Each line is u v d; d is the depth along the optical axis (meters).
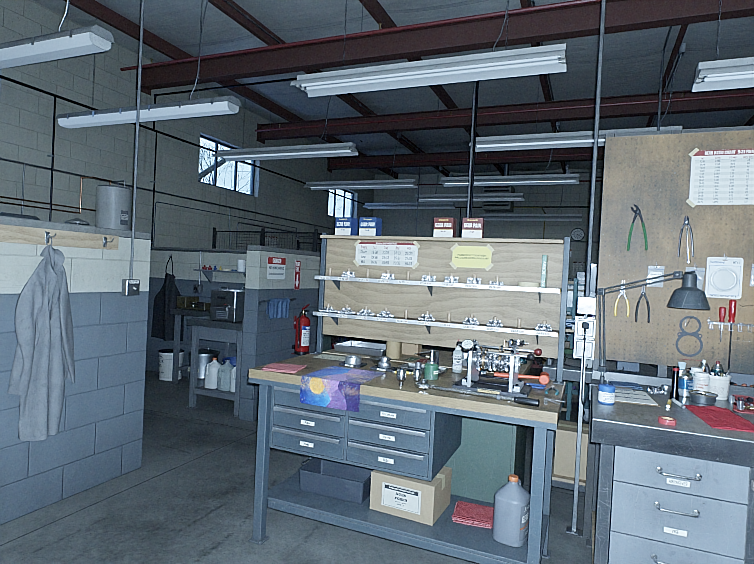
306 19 5.721
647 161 2.724
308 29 5.960
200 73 6.752
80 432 3.070
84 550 2.480
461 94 7.872
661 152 2.698
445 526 2.450
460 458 2.955
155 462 3.611
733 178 2.574
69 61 6.139
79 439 3.066
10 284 2.655
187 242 8.080
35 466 2.827
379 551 2.603
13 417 2.704
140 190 7.194
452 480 2.973
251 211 9.502
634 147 2.748
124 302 3.312
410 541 2.365
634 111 7.232
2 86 5.467
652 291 2.712
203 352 5.785
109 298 3.207
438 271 2.929
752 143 2.545
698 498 1.889
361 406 2.430
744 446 1.794
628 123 8.867
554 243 2.631
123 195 6.423
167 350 6.251
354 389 2.371
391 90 7.803
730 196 2.578
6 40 5.480
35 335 2.700
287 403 2.588
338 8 5.459
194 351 5.002
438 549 2.314
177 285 6.438
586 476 2.839
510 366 2.295
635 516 1.969
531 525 2.108
